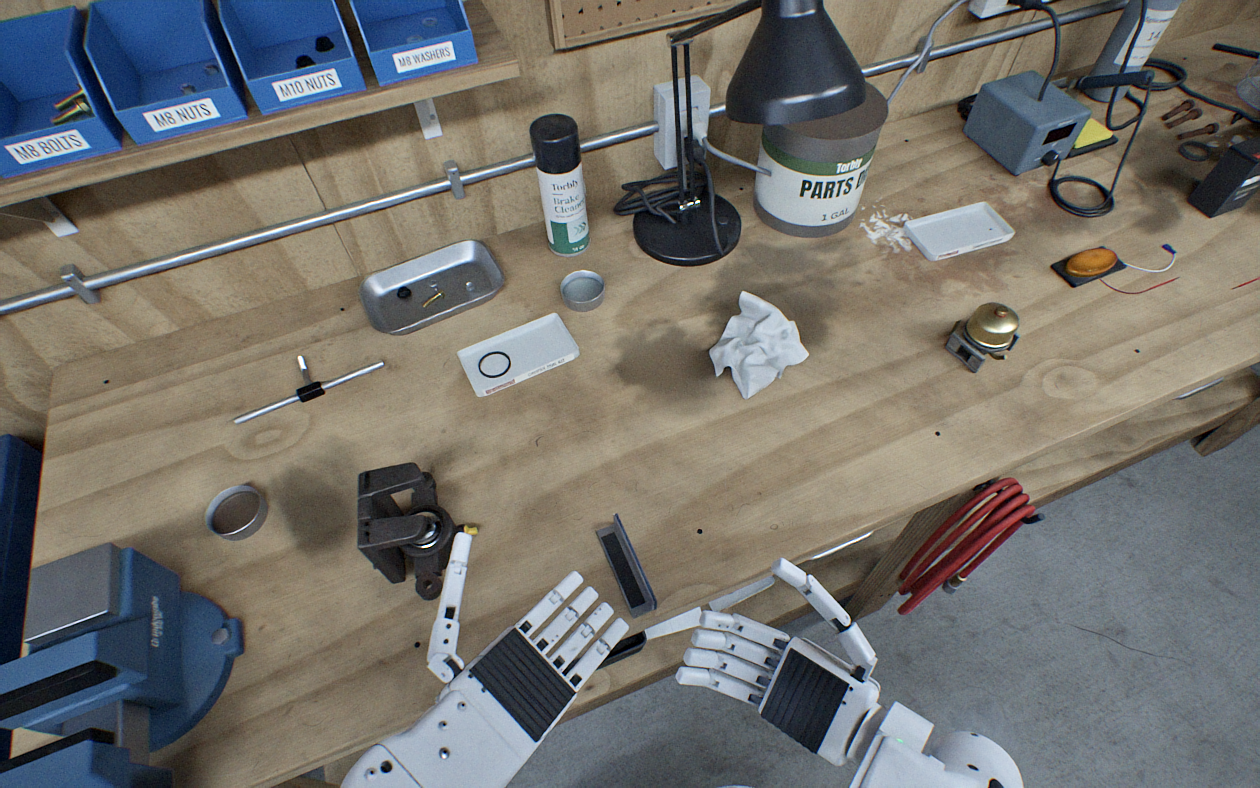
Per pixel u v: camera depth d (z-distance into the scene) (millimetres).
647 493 781
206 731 647
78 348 915
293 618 709
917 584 1135
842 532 746
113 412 870
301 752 634
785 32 579
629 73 921
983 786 460
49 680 511
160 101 602
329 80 643
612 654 1336
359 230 946
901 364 876
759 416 837
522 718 479
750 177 1104
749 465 798
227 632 677
